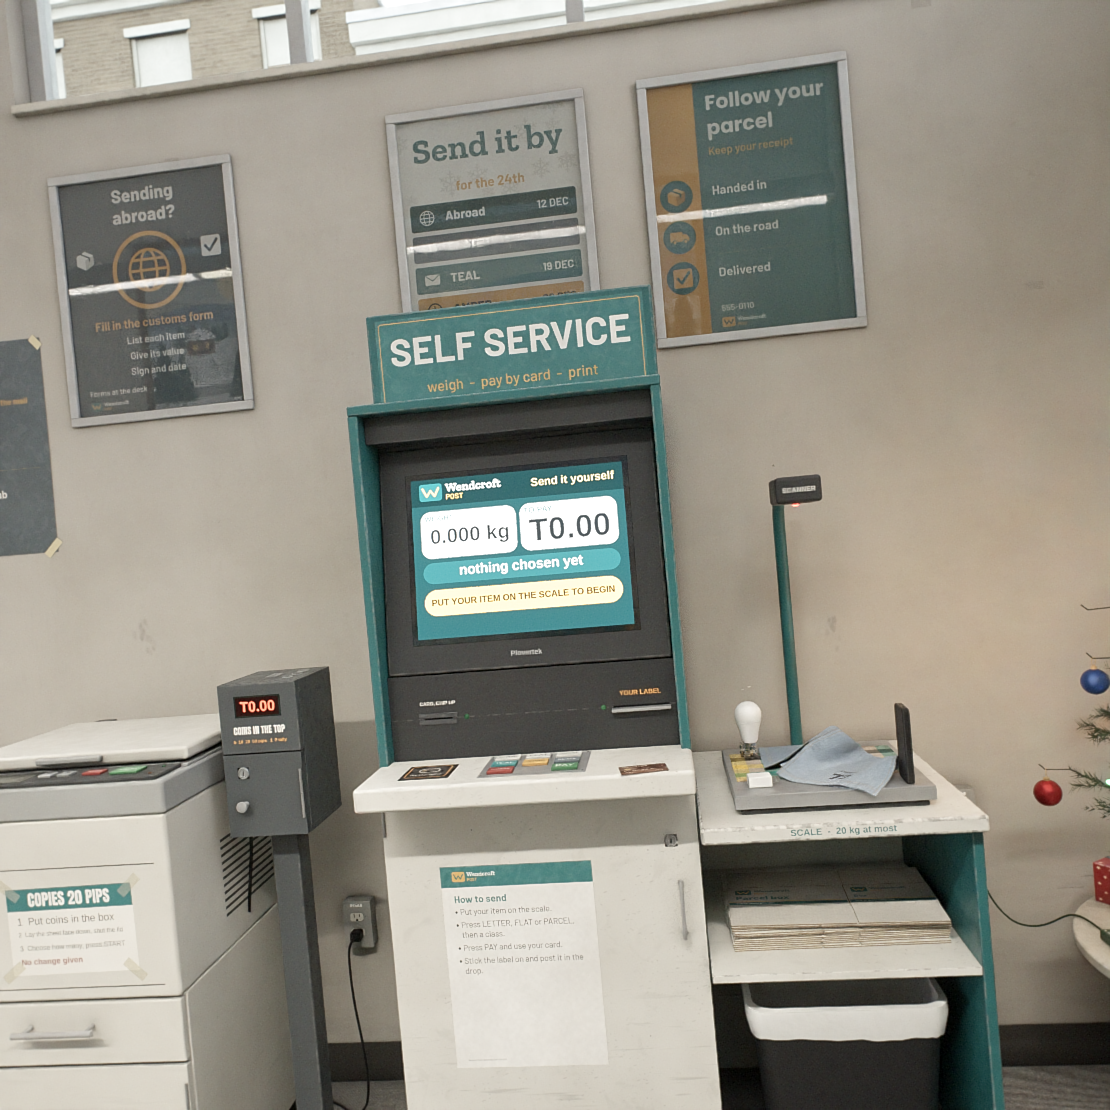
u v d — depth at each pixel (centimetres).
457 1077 180.7
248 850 207.5
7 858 178.7
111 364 236.6
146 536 237.1
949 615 216.4
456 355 196.6
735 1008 221.4
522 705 183.2
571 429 188.5
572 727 182.3
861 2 214.4
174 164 232.0
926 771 188.4
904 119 214.1
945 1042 192.9
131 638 238.4
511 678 183.3
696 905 174.7
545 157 223.2
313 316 230.6
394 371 198.2
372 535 184.5
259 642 234.7
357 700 232.4
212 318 233.4
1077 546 212.9
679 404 221.6
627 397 179.0
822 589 219.3
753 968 170.3
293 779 188.8
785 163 217.2
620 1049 177.1
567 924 177.4
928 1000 180.9
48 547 239.9
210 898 189.4
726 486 221.0
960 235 213.6
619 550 183.3
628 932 176.2
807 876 198.2
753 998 197.6
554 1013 178.2
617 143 221.3
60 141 236.3
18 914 178.8
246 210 231.6
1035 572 214.1
